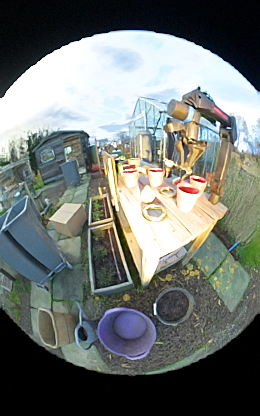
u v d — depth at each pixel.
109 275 0.656
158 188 0.585
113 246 0.930
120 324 0.422
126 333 0.342
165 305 0.444
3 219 0.362
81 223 1.451
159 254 0.258
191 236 0.291
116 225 1.470
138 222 0.366
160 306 0.445
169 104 0.193
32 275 0.421
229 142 0.223
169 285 0.712
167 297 0.495
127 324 0.424
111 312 0.386
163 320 0.336
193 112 0.174
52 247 0.708
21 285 0.389
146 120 2.100
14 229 0.318
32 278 0.414
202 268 0.760
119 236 1.295
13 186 3.715
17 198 3.168
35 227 0.511
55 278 0.715
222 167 0.299
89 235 0.988
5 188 2.748
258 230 0.686
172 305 0.432
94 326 0.344
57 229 1.279
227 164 0.281
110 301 0.619
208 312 0.336
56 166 3.764
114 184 0.640
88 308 0.525
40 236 0.548
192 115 0.181
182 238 0.287
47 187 3.571
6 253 0.218
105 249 0.843
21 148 4.351
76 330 0.205
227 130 0.204
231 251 0.746
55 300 0.488
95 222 1.157
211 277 0.637
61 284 0.676
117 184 0.678
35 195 1.583
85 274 0.837
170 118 0.440
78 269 0.877
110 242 0.970
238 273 0.490
